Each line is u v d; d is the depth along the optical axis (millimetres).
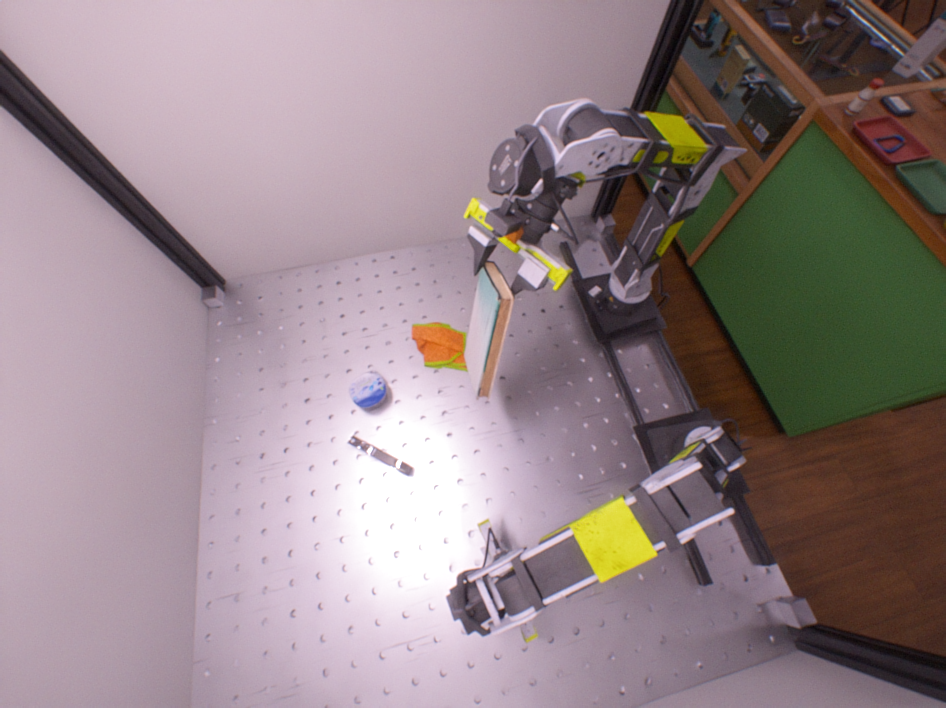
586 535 477
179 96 642
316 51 632
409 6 610
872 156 1142
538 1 646
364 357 951
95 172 677
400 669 699
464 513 809
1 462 470
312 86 676
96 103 623
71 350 593
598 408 909
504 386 927
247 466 839
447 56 686
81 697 502
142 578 630
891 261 1157
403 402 906
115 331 684
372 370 880
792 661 691
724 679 693
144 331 754
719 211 1746
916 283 1110
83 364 608
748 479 1646
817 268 1374
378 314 1002
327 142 771
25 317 535
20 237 552
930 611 1460
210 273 965
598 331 964
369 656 706
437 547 782
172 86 627
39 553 489
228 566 761
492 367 630
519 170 461
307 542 781
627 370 964
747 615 744
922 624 1442
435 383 927
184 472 780
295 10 581
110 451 622
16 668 441
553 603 746
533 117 831
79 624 519
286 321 988
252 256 985
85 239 663
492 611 519
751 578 770
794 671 659
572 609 743
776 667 686
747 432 1730
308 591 746
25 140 592
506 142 476
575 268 1051
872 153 1147
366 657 705
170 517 718
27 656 454
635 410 890
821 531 1567
